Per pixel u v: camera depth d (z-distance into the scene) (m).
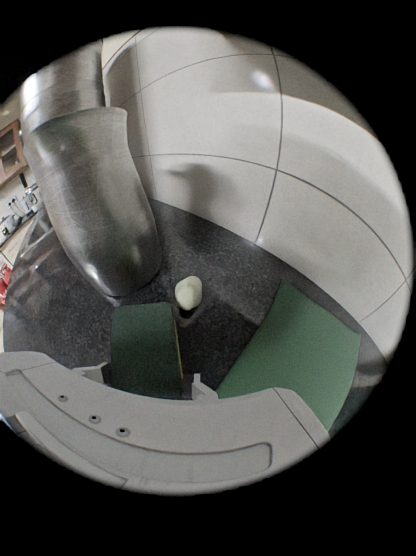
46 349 0.113
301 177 0.102
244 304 0.156
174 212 0.321
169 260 0.217
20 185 0.725
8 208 0.700
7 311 0.143
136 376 0.086
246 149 0.134
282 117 0.063
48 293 0.184
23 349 0.099
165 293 0.178
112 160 0.085
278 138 0.090
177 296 0.148
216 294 0.170
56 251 0.272
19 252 0.322
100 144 0.068
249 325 0.137
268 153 0.116
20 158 0.443
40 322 0.143
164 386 0.080
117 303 0.171
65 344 0.126
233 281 0.181
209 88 0.082
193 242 0.241
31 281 0.207
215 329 0.140
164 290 0.181
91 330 0.144
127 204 0.114
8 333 0.107
